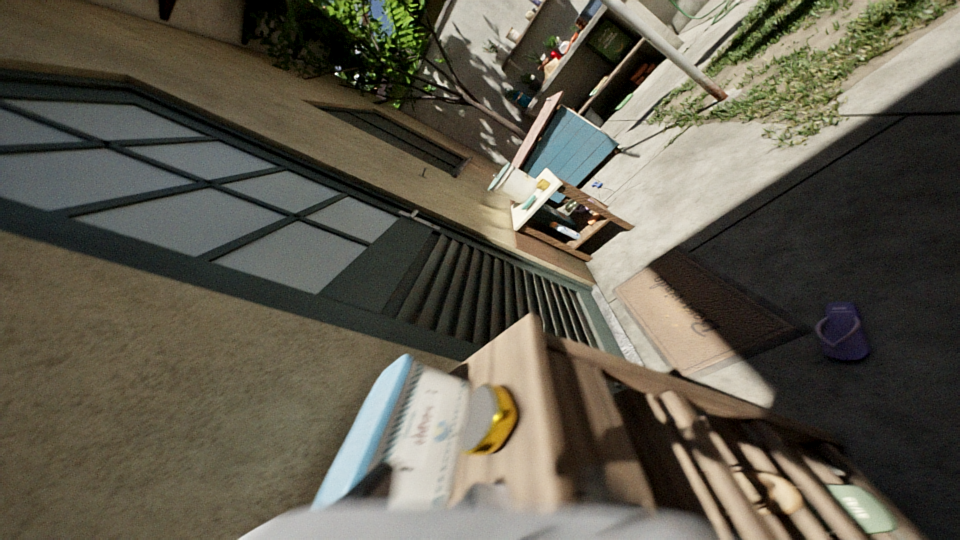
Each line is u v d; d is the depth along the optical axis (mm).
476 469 265
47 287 377
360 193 1157
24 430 277
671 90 2205
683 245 1206
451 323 796
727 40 1894
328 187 1089
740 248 988
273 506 316
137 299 417
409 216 1091
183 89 1051
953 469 464
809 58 1199
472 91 3225
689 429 362
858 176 819
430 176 1709
